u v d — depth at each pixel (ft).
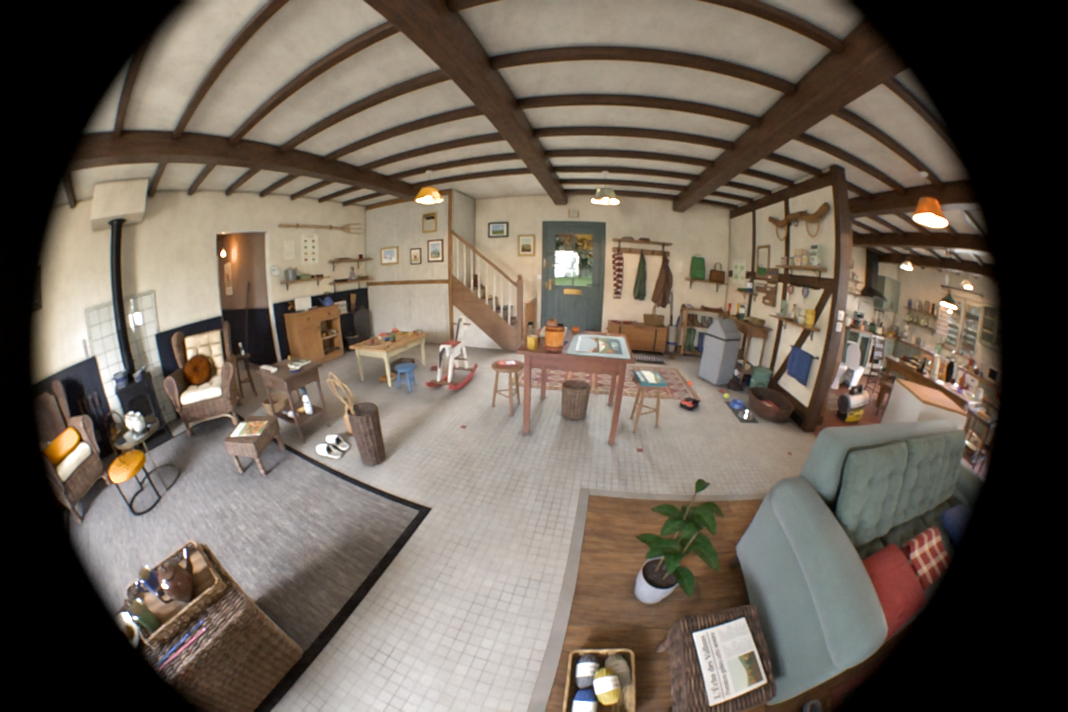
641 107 5.160
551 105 5.375
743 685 0.795
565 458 6.585
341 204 13.593
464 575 3.525
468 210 15.863
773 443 6.111
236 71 1.812
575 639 2.454
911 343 6.897
